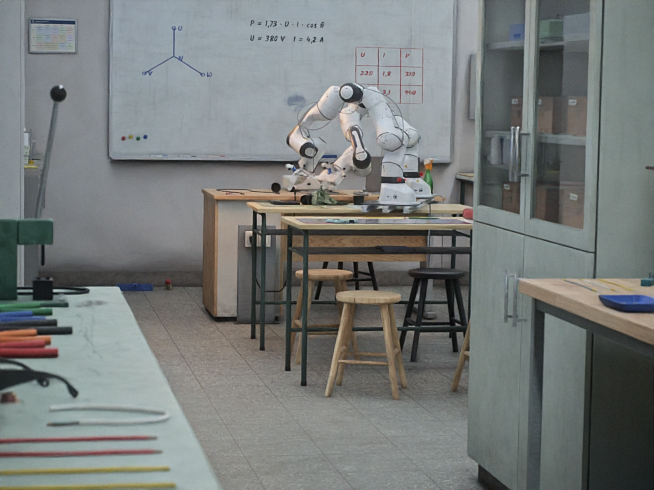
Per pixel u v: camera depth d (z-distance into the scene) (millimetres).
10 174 8355
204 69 11408
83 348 2732
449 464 6021
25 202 9120
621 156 4552
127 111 11337
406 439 6453
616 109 4537
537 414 4400
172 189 11463
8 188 8359
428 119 11730
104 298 3412
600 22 4509
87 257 11397
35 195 9126
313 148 8756
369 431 6597
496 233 5445
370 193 10142
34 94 11234
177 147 11422
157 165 11429
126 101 11330
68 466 1861
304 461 6029
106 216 11396
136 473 1832
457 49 11746
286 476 5784
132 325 3017
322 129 11596
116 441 2000
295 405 7129
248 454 6130
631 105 4544
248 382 7686
